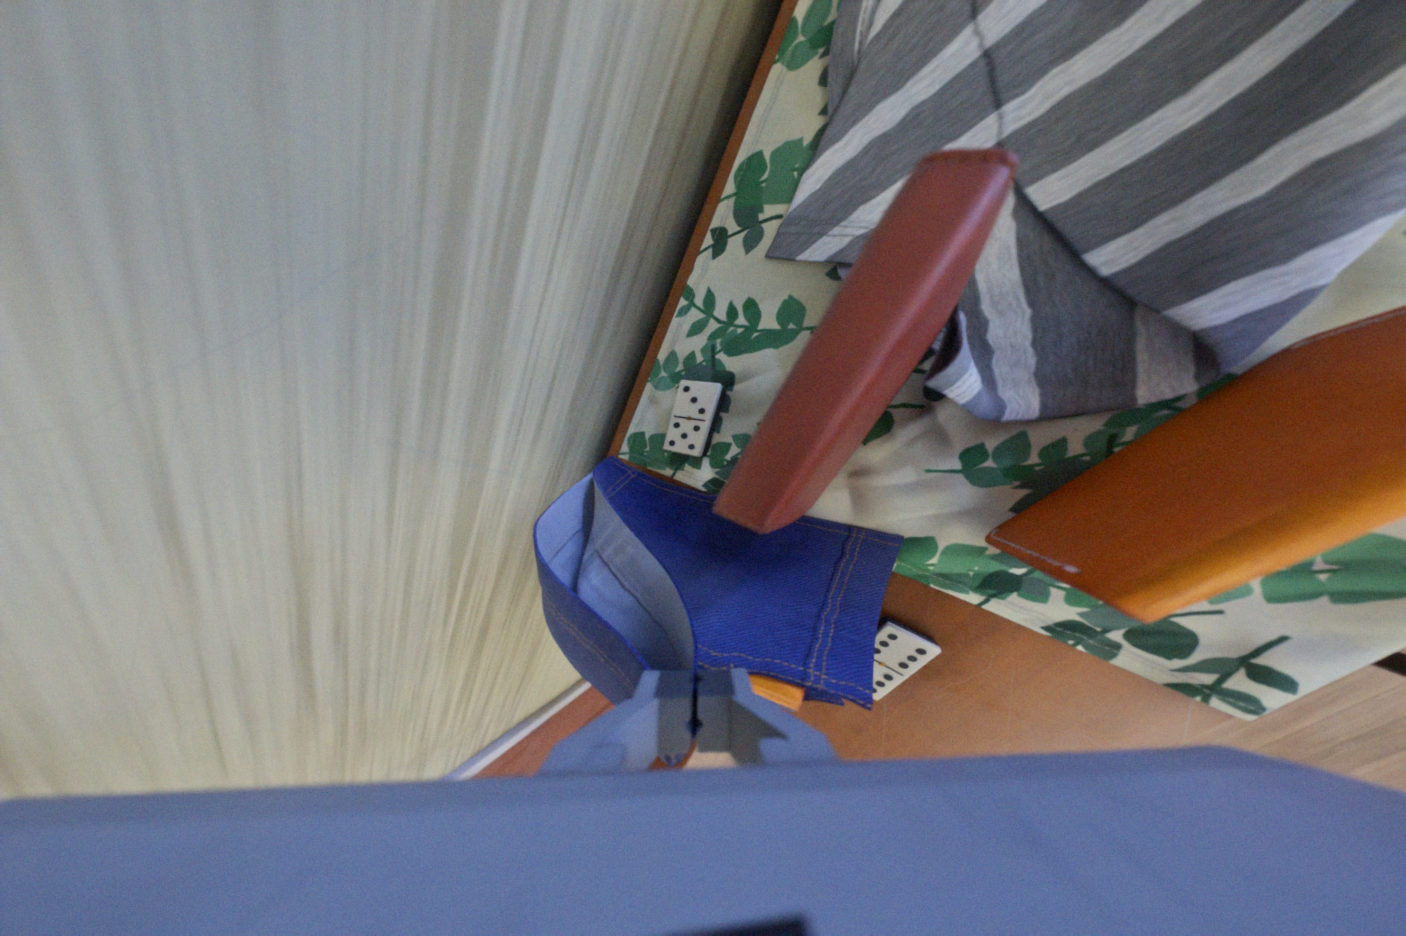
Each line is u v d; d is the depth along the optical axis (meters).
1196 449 0.082
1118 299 0.103
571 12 0.103
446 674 0.253
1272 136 0.081
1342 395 0.064
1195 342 0.098
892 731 0.162
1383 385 0.060
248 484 0.110
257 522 0.117
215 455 0.101
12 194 0.063
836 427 0.070
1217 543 0.061
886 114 0.119
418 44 0.086
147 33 0.063
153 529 0.100
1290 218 0.081
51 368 0.075
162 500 0.098
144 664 0.116
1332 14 0.073
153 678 0.121
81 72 0.061
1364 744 0.732
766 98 0.138
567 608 0.111
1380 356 0.065
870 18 0.114
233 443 0.102
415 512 0.159
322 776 0.216
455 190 0.106
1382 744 0.721
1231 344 0.088
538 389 0.171
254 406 0.101
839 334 0.065
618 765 0.052
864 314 0.062
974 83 0.108
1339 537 0.054
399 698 0.229
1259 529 0.058
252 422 0.102
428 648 0.221
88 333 0.075
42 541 0.087
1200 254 0.090
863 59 0.117
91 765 0.122
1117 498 0.088
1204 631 0.109
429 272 0.113
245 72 0.072
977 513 0.131
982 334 0.119
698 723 0.077
